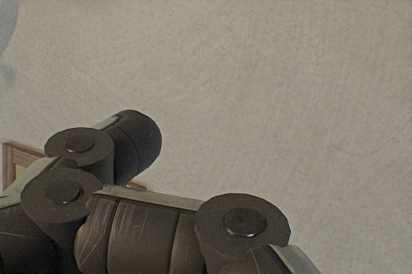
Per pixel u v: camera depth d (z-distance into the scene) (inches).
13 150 31.35
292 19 21.48
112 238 3.03
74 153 4.36
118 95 27.00
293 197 23.00
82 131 4.70
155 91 25.75
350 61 20.56
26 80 30.52
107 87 27.29
